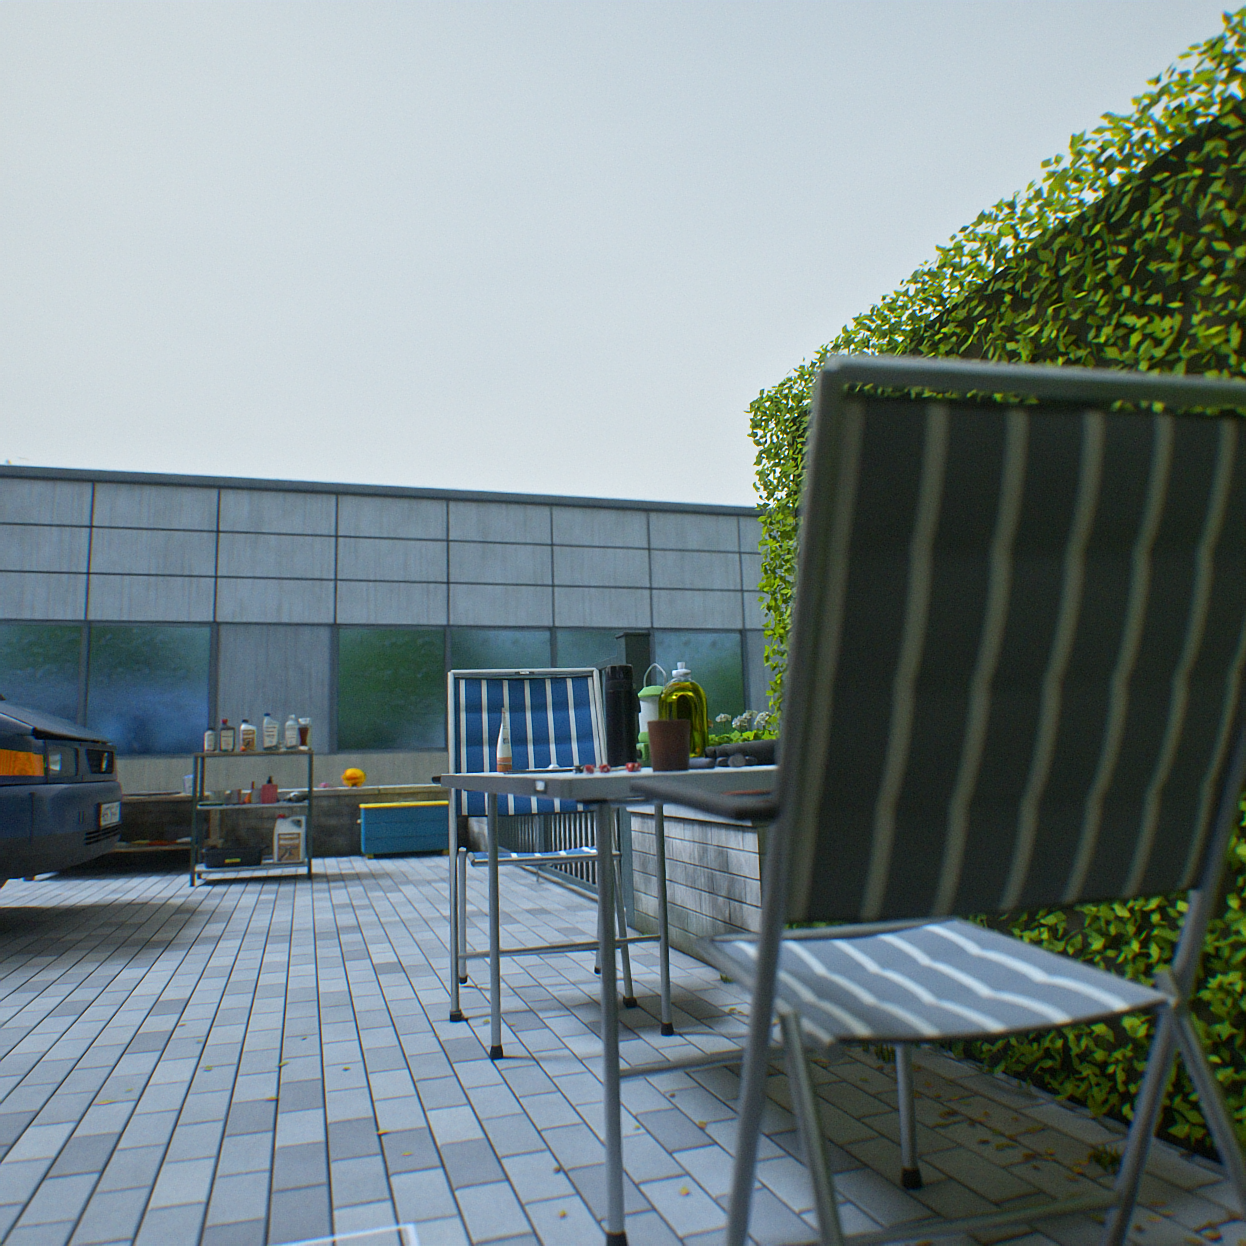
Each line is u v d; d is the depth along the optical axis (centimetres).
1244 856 146.3
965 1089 196.3
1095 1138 167.9
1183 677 91.3
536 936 390.6
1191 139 163.4
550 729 322.1
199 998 297.6
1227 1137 93.8
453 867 288.5
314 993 301.1
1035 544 83.5
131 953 374.8
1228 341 156.6
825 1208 84.4
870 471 79.7
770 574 298.7
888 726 85.8
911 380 78.4
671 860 359.8
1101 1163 156.4
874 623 83.1
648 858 383.8
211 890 575.9
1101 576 85.4
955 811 89.9
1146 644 88.3
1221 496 86.5
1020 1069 193.6
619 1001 280.6
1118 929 168.2
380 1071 222.0
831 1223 83.8
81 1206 153.4
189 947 385.9
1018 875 92.8
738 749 195.6
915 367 78.1
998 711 87.0
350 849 780.8
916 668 84.7
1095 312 184.3
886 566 82.1
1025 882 93.4
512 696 326.6
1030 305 201.5
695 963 328.8
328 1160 172.6
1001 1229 137.4
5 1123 191.0
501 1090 206.6
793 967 121.3
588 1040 242.1
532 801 306.2
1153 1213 139.4
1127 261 176.9
